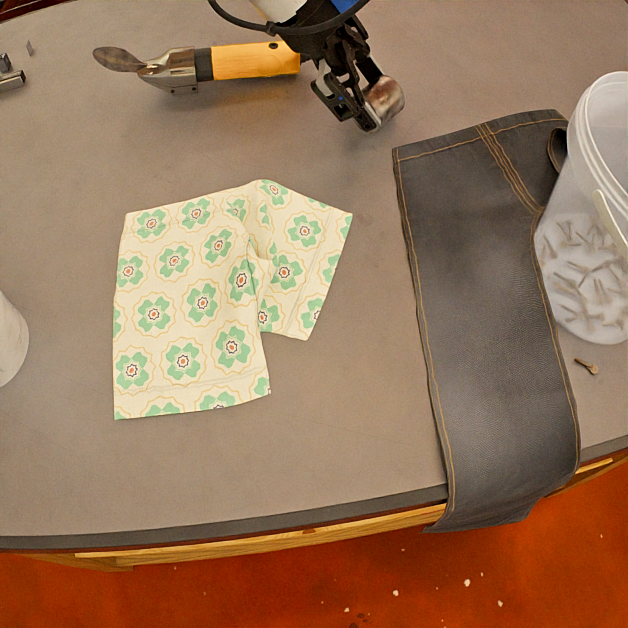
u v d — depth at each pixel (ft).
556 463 1.430
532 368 1.558
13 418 1.534
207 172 1.956
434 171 1.929
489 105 2.106
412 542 4.050
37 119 2.137
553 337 1.565
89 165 1.994
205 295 1.690
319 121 2.064
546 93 2.151
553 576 3.843
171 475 1.460
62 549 1.370
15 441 1.501
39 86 2.243
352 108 1.753
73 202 1.912
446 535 4.063
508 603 3.776
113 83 2.215
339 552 4.034
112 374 1.601
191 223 1.827
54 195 1.932
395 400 1.550
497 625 3.700
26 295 1.735
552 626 3.645
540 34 2.359
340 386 1.573
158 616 3.805
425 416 1.525
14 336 1.555
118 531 1.387
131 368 1.601
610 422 1.489
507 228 1.788
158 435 1.513
